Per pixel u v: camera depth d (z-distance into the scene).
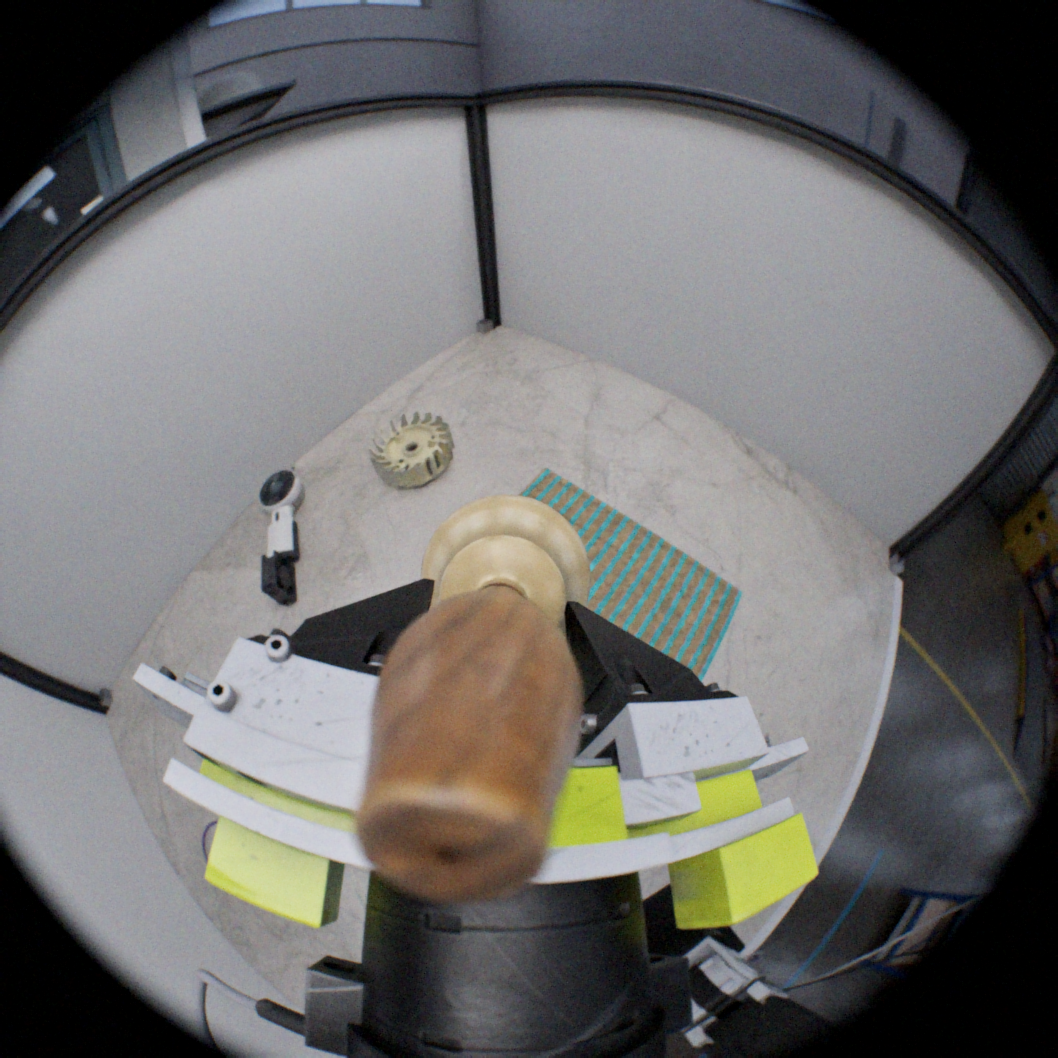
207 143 0.110
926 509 0.329
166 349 0.276
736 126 0.176
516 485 0.535
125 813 0.182
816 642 0.377
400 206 0.422
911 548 0.372
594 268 0.533
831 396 0.393
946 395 0.207
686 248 0.398
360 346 0.565
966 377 0.158
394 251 0.483
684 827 0.056
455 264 0.603
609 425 0.595
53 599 0.203
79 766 0.150
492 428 0.599
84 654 0.271
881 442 0.358
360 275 0.468
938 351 0.185
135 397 0.267
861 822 0.613
